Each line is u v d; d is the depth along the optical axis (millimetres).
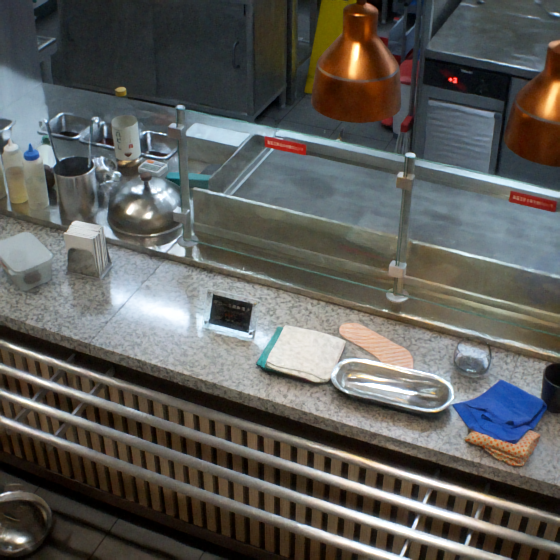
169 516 2733
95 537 2846
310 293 2536
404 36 4844
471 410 2185
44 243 2733
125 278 2601
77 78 5069
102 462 2152
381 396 2240
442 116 4014
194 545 2832
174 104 4907
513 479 2058
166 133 3219
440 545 1969
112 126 2964
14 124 3290
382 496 2076
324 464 2340
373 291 2533
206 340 2397
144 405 2494
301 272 2598
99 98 3451
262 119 5051
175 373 2310
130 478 2712
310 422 2214
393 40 5001
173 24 4665
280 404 2220
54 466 2846
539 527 2187
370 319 2471
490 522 2220
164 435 2531
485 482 2146
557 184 3960
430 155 4142
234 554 2808
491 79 3821
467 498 2082
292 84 5128
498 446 2074
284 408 2222
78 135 3209
